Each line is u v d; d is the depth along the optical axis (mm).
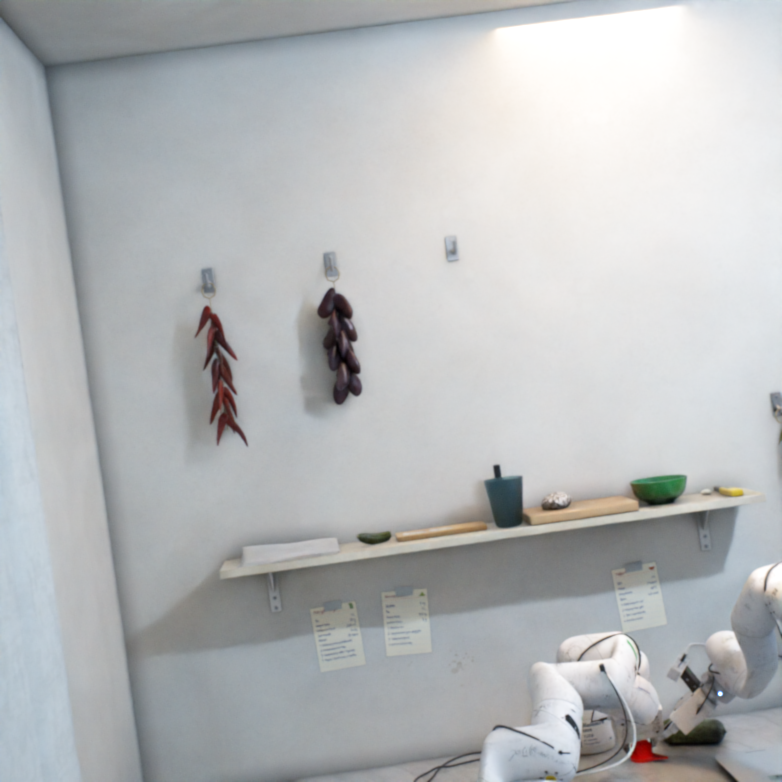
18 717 1443
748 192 3185
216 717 3126
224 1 2784
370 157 3144
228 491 3128
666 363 3176
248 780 3129
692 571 3178
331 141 3140
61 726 1597
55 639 1624
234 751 3127
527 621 3159
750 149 3186
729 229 3183
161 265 3121
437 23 3152
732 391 3183
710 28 3182
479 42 3156
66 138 3112
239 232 3130
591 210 3168
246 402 3130
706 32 3181
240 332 3130
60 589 2505
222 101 3129
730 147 3184
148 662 3119
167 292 3122
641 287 3173
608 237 3170
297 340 3136
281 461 3134
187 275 3124
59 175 3107
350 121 3142
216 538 3126
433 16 3127
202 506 3125
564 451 3164
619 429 3170
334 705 3138
